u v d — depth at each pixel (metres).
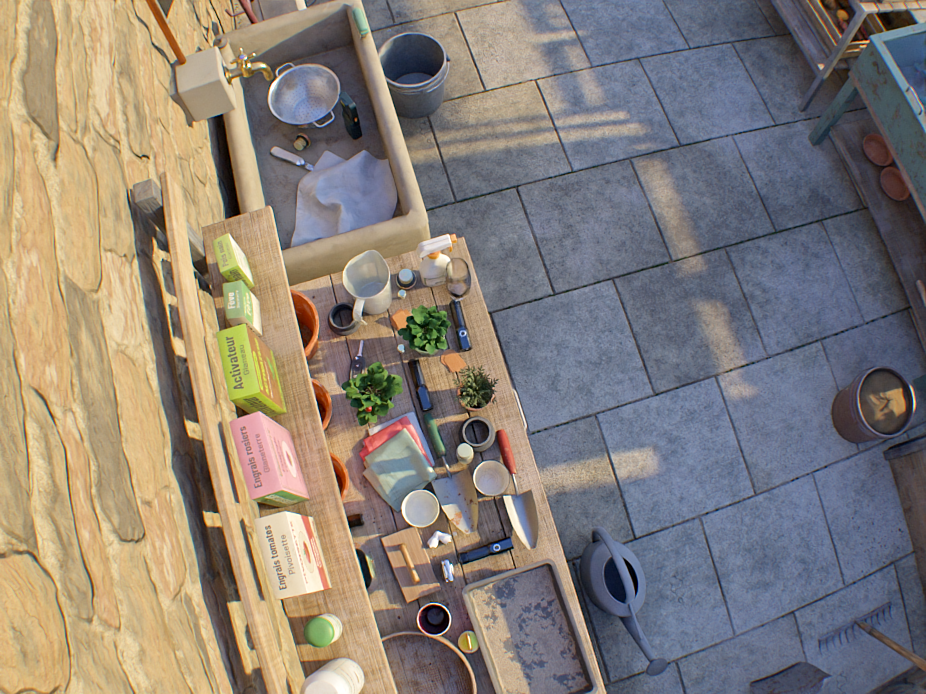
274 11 2.634
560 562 1.778
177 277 1.249
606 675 2.505
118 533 0.878
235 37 2.308
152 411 1.146
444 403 1.892
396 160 2.152
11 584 0.583
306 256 2.080
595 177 3.034
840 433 2.702
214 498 1.346
